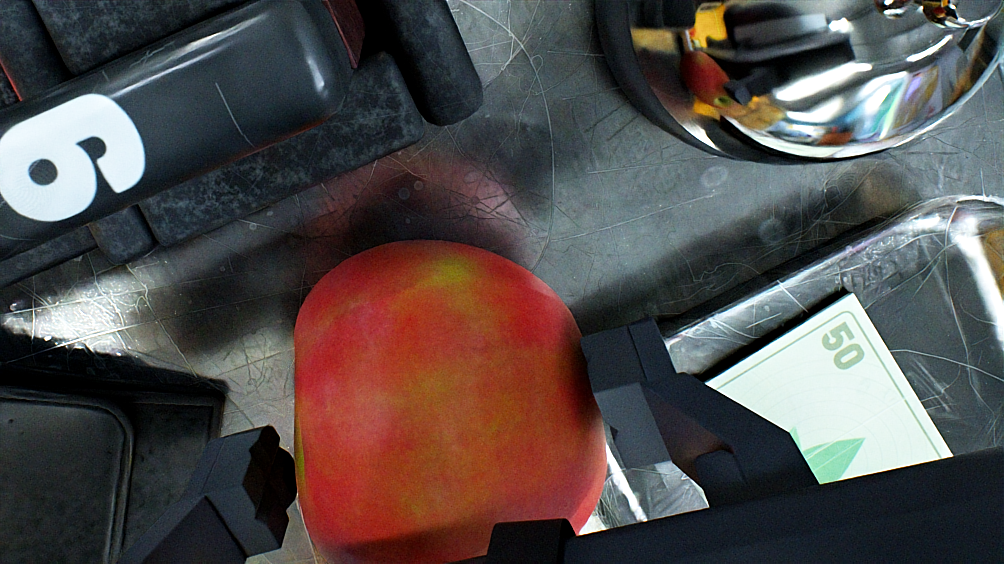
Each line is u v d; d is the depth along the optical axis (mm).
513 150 170
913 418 179
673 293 177
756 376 176
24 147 56
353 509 111
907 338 177
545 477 113
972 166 173
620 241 175
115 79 56
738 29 125
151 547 121
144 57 56
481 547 109
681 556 74
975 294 175
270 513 133
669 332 163
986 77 129
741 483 86
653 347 116
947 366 179
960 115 171
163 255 173
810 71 122
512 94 168
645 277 176
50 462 168
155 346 177
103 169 56
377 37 150
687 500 184
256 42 55
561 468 114
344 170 122
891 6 115
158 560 120
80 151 56
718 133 142
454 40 119
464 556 109
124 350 177
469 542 109
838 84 122
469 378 113
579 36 166
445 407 111
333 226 173
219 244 173
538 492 112
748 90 129
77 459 169
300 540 187
